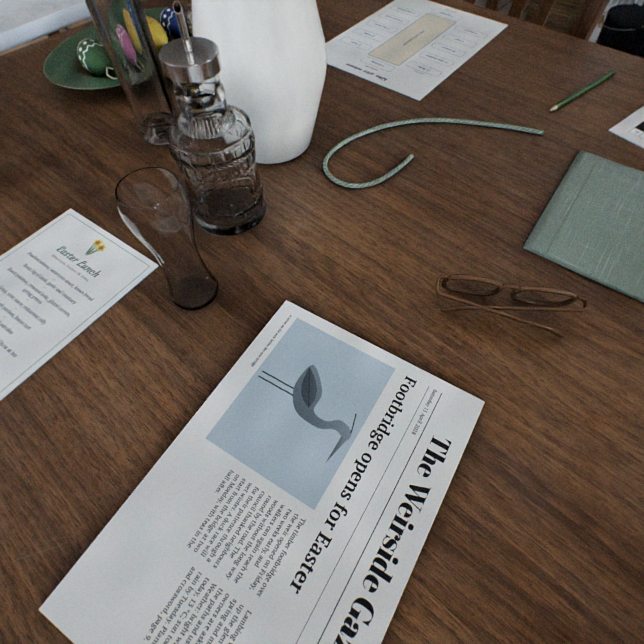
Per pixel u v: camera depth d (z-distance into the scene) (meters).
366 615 0.259
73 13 0.725
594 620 0.263
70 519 0.295
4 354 0.364
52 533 0.290
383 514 0.291
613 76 0.608
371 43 0.661
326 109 0.565
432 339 0.372
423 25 0.693
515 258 0.423
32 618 0.264
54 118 0.556
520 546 0.285
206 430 0.323
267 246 0.432
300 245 0.432
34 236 0.439
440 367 0.358
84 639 0.254
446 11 0.721
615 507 0.298
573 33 0.841
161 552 0.278
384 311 0.389
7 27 0.674
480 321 0.382
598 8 0.796
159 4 0.741
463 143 0.524
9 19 0.728
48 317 0.385
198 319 0.385
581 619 0.263
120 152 0.517
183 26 0.298
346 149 0.518
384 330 0.378
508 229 0.444
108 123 0.550
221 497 0.297
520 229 0.444
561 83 0.598
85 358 0.363
